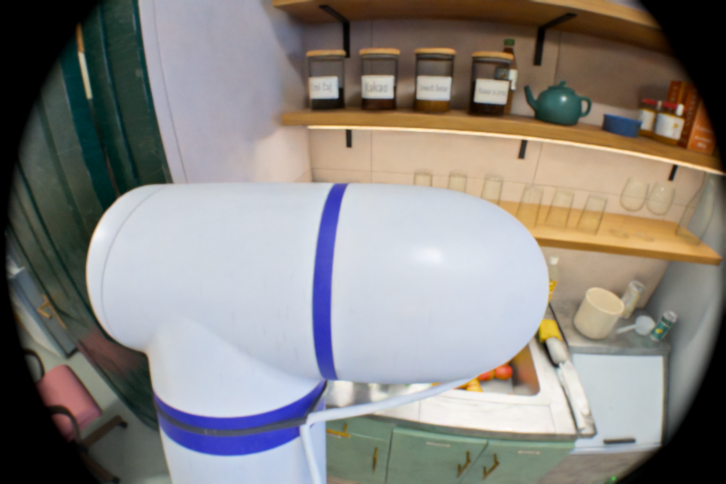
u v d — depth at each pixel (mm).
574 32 685
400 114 689
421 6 639
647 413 803
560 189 950
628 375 872
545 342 935
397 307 115
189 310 123
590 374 903
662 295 973
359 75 907
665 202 864
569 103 619
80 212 489
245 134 666
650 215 904
